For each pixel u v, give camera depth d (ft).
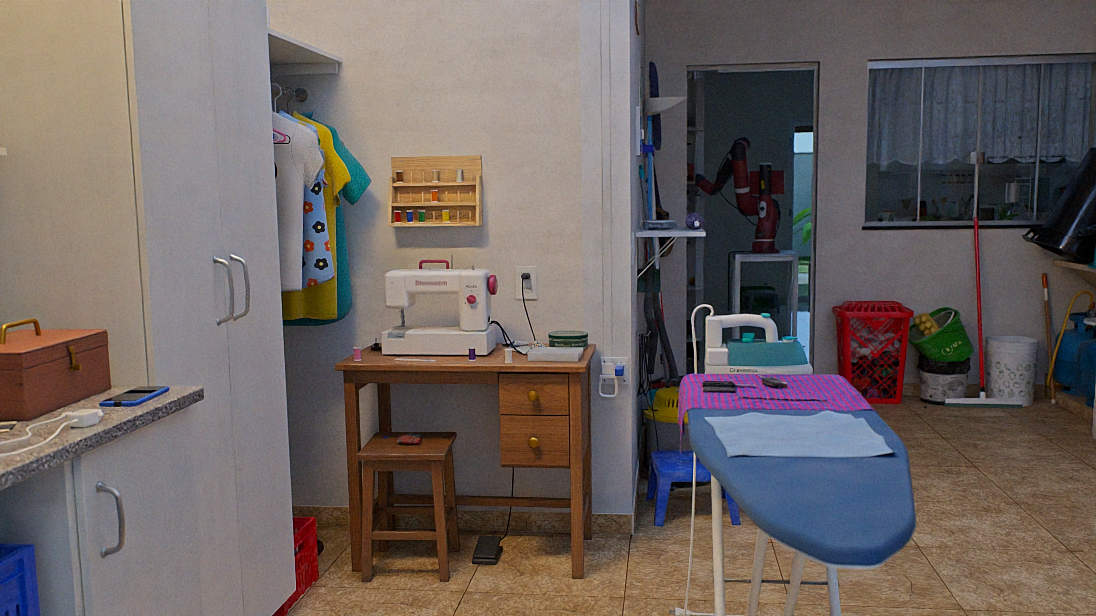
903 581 10.399
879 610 9.693
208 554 7.761
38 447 5.245
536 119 11.463
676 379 14.067
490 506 12.151
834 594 6.371
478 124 11.554
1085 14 18.403
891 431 5.578
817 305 19.710
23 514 5.612
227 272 7.857
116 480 5.953
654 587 10.340
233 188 8.210
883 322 18.694
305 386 12.247
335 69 11.617
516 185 11.592
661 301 19.773
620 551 11.389
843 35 18.983
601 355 11.731
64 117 6.786
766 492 4.489
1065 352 18.390
